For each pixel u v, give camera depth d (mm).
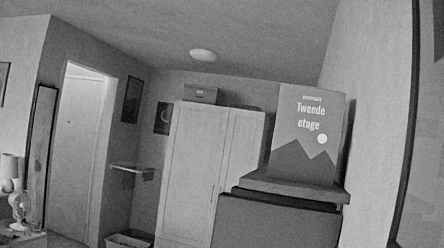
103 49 3275
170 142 3680
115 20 2469
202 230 3545
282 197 771
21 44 2464
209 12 2058
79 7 2206
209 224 3524
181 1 1926
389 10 448
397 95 379
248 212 663
